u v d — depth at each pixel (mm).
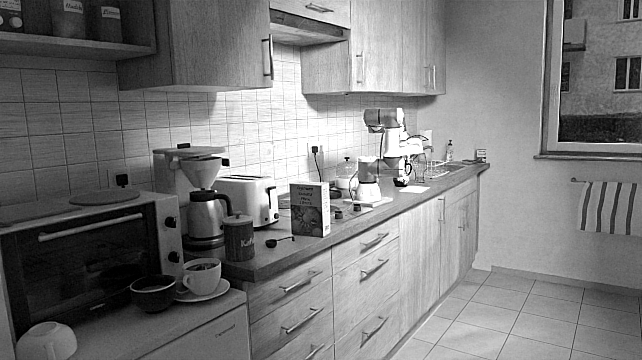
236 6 1488
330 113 2585
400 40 2573
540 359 2263
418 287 2395
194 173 1408
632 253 2924
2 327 676
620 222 2863
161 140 1647
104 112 1456
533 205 3249
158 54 1338
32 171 1284
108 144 1475
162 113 1643
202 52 1383
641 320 2616
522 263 3358
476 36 3300
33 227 925
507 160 3309
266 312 1343
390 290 2091
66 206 1074
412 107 3578
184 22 1318
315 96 2449
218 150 1430
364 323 1891
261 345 1334
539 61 3078
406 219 2193
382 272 2005
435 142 3617
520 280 3305
